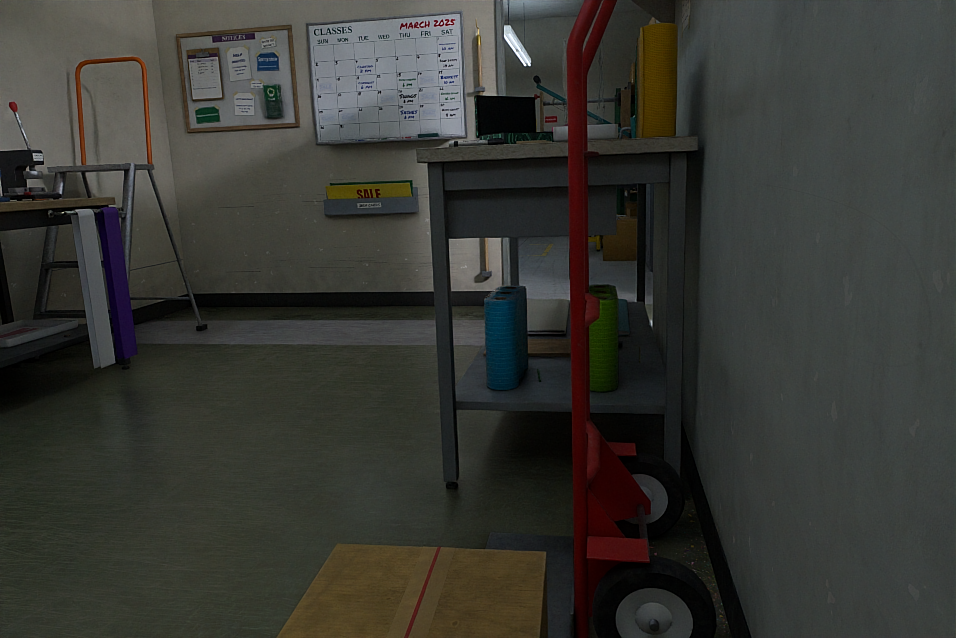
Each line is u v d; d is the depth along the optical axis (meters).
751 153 1.081
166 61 4.547
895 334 0.552
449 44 4.203
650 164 1.619
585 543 1.199
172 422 2.494
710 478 1.497
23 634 1.325
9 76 3.403
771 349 0.956
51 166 3.662
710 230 1.489
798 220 0.823
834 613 0.699
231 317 4.449
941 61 0.477
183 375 3.114
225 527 1.710
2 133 3.362
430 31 4.208
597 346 1.851
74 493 1.937
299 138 4.494
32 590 1.471
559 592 1.381
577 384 1.141
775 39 0.930
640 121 1.624
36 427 2.496
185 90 4.549
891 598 0.561
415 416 2.458
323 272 4.652
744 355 1.137
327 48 4.337
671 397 1.712
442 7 4.175
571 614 1.213
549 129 11.039
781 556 0.905
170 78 4.565
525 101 2.154
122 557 1.589
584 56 1.343
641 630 1.150
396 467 2.028
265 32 4.385
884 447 0.574
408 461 2.068
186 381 3.016
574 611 1.252
